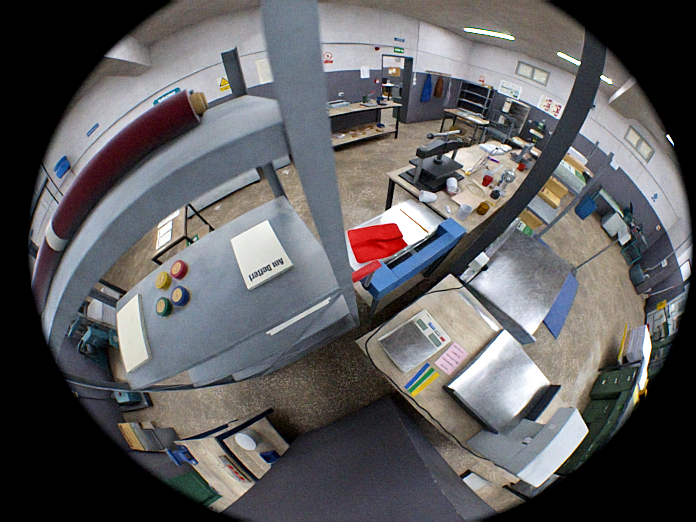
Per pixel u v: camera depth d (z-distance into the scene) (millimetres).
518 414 419
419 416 1075
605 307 1302
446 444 840
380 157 3183
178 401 905
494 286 1036
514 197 466
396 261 936
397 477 224
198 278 453
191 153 94
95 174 70
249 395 1154
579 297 1519
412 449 374
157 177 81
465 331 771
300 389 1246
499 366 606
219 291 433
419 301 874
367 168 2966
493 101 3615
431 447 524
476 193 1299
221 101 1800
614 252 1874
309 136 126
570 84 1287
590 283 1602
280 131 112
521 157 1589
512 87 2785
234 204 2571
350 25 1524
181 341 336
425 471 214
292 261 488
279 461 493
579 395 685
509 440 260
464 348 722
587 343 1104
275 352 674
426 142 3642
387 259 890
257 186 2797
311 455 545
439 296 884
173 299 380
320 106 109
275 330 730
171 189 89
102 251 61
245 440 659
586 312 1366
